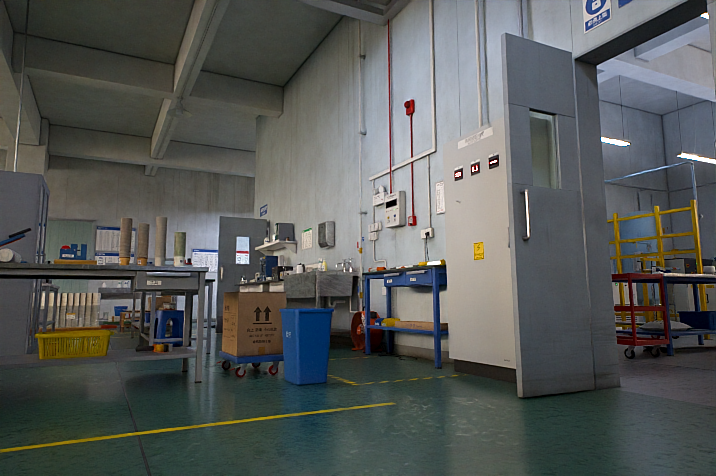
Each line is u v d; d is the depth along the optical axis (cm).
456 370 393.0
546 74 326.0
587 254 326.2
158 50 795.8
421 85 513.5
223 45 780.1
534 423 228.3
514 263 294.8
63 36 755.9
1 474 167.9
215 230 1437.9
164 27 729.9
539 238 305.1
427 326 431.6
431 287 477.9
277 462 174.8
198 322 351.4
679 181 1049.2
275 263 853.7
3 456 187.5
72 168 1293.8
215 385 336.4
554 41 361.9
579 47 342.3
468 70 447.0
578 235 321.1
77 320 927.1
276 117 946.0
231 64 842.0
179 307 1368.4
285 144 900.4
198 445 196.6
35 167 1067.3
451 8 475.3
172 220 1388.0
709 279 547.0
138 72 815.3
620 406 265.3
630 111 1043.8
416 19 529.5
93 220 1295.5
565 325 305.9
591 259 327.3
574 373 304.2
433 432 212.9
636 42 323.3
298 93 852.5
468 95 444.8
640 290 905.3
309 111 800.3
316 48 787.8
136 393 310.7
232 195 1472.9
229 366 413.3
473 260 376.1
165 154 1223.2
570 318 308.5
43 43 759.3
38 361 313.6
